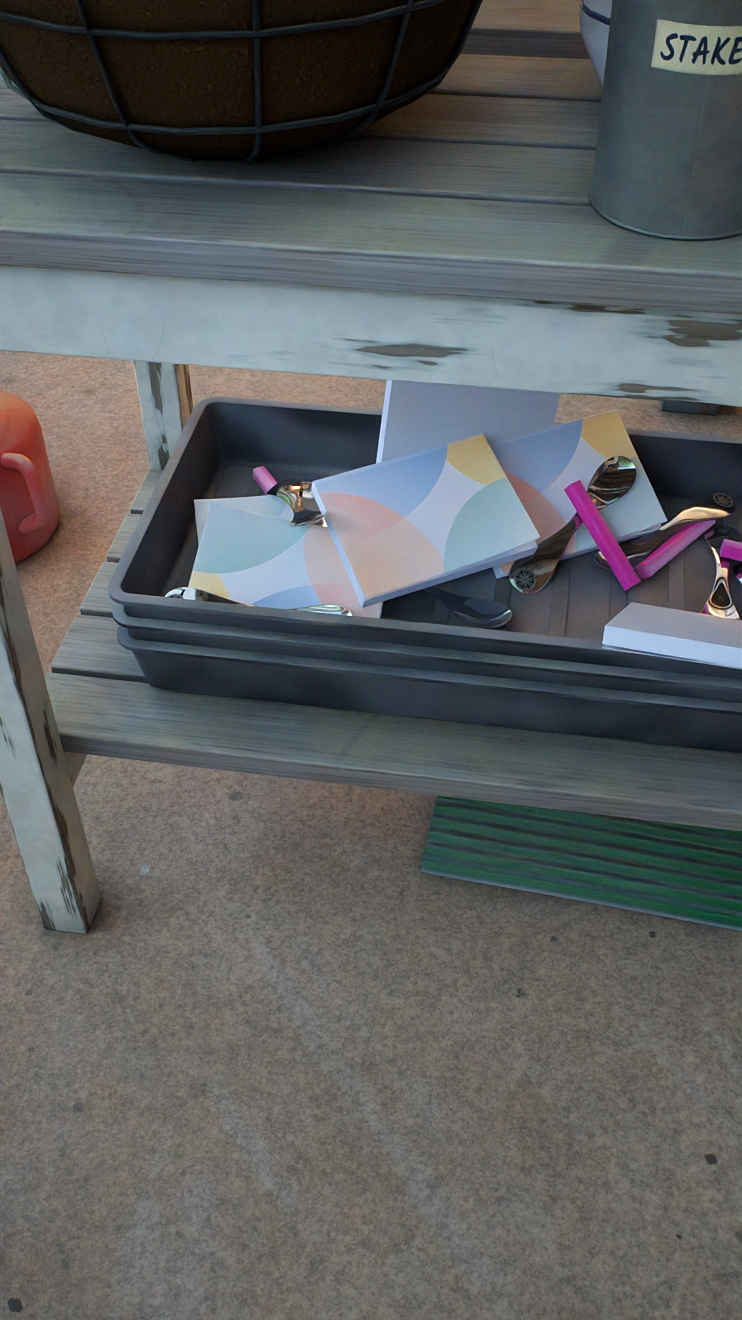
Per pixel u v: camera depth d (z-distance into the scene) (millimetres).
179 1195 873
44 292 639
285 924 1033
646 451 1029
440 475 953
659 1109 913
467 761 904
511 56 768
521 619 942
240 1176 882
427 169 647
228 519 943
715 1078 930
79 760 983
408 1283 829
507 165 650
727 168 563
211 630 890
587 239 587
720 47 527
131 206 620
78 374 1662
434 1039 956
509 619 928
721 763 900
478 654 868
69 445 1542
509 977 994
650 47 539
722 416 1569
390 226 600
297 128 594
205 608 874
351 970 1001
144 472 1498
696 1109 913
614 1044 951
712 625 853
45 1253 845
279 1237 851
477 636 850
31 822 935
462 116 699
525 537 932
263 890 1058
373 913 1040
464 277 583
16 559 1367
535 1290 824
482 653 869
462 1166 885
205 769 1157
